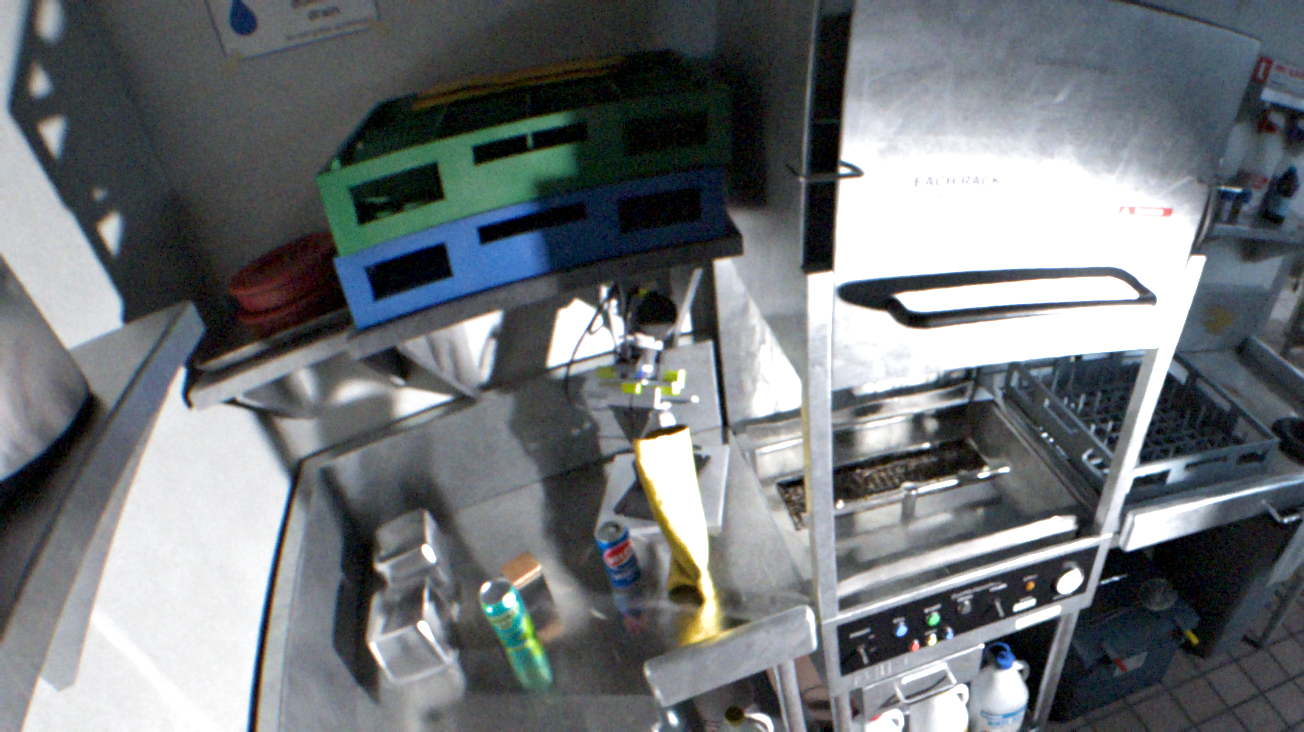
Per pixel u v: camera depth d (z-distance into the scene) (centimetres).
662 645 108.4
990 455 172.5
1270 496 171.4
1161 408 186.1
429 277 59.0
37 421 12.6
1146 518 149.5
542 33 62.0
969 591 138.6
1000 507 162.5
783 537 130.1
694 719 167.2
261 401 58.5
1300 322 339.5
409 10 45.6
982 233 79.9
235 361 50.0
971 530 155.9
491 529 109.9
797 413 150.9
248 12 30.1
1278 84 131.8
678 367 123.3
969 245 80.4
